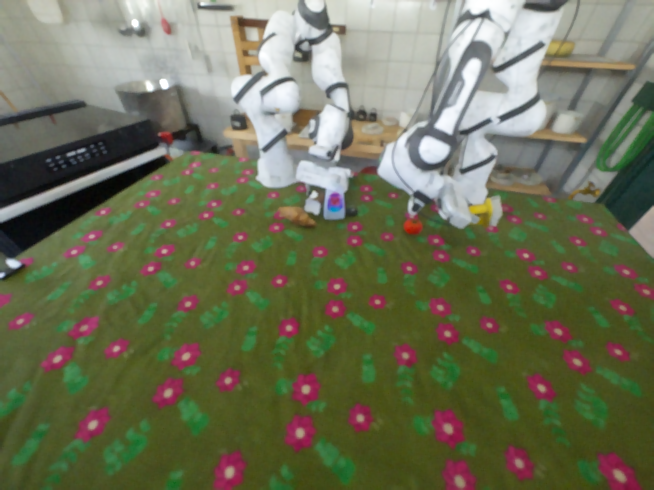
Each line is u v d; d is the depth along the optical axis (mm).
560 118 1553
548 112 1537
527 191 1770
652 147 1275
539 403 525
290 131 1758
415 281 753
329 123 899
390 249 851
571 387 548
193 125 2291
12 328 624
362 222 954
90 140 1220
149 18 1932
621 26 1435
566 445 475
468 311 681
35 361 568
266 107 935
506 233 922
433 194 716
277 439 474
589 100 1699
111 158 1316
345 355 590
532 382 554
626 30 1469
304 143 1725
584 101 1708
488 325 652
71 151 1171
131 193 1071
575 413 513
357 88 1937
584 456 463
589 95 1683
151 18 1929
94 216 952
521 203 1067
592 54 1560
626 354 603
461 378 558
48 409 502
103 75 2289
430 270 786
